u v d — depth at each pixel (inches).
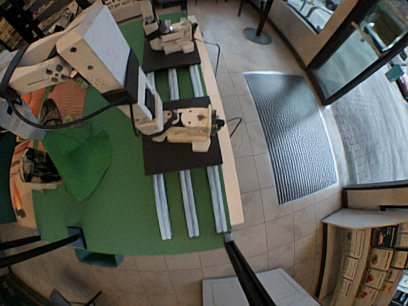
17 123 3.35
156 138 10.02
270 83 53.03
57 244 7.82
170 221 11.72
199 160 11.50
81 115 13.30
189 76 13.95
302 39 45.68
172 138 10.89
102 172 11.87
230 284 36.81
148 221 11.69
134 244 11.31
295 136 49.32
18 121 3.38
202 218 11.78
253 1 63.00
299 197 45.66
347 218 34.19
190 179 12.03
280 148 48.50
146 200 11.99
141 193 12.08
